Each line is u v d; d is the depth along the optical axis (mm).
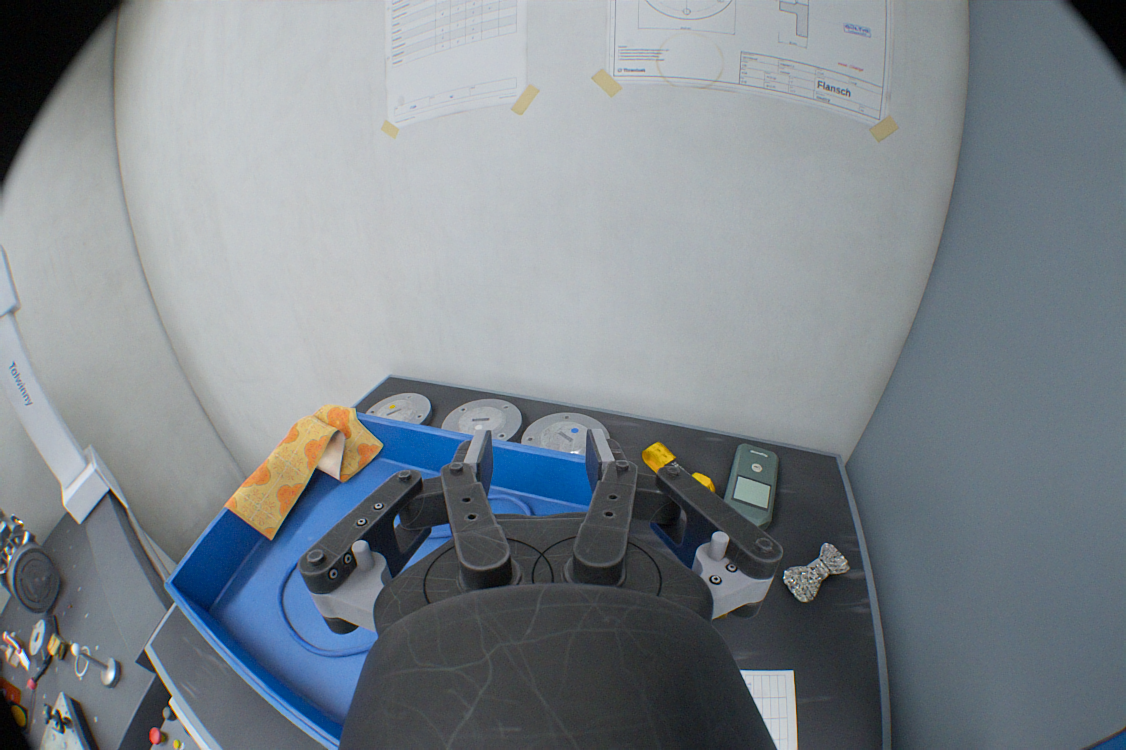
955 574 205
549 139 326
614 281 419
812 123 244
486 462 155
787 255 341
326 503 361
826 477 426
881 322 345
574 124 310
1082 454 96
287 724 183
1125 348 59
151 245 585
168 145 342
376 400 541
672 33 221
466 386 578
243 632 225
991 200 164
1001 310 178
